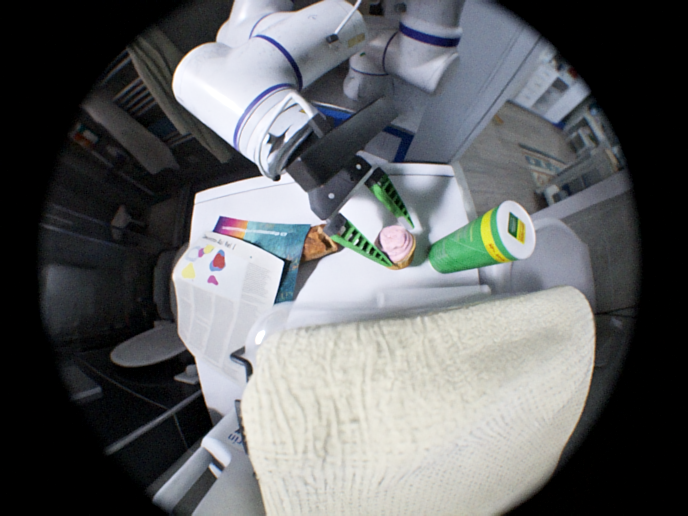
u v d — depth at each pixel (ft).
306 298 1.023
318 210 0.634
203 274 0.898
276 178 0.680
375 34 0.892
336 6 0.315
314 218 1.092
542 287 1.400
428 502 0.202
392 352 0.292
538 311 0.313
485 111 2.323
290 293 0.989
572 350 0.200
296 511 0.193
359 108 1.686
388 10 0.922
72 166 1.192
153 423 0.515
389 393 0.244
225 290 0.944
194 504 0.268
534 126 4.784
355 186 0.701
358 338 0.317
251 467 0.424
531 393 0.194
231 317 0.995
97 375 0.648
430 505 0.198
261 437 0.211
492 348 0.270
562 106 3.427
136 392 0.721
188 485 0.246
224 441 0.491
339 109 1.715
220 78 0.358
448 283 1.022
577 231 1.253
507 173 4.254
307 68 0.477
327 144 0.373
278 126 0.458
